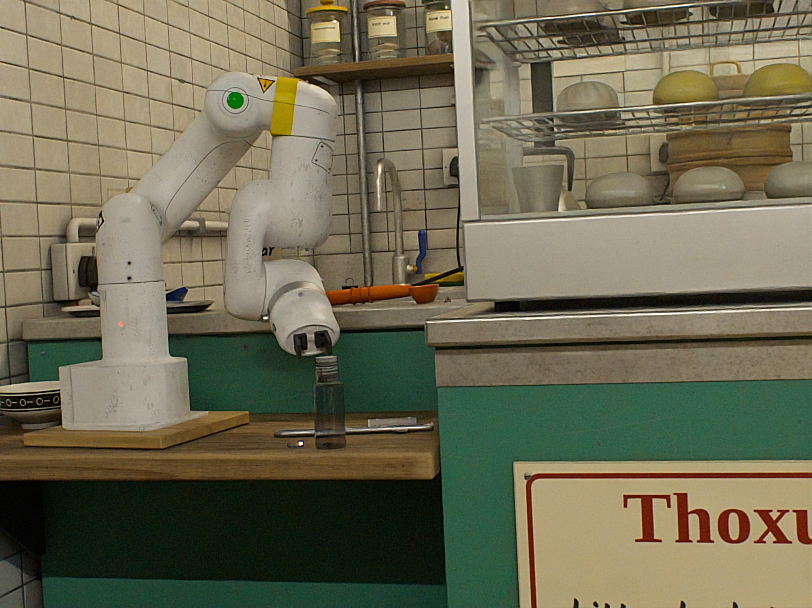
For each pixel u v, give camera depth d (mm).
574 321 1217
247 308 1456
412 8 2966
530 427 1258
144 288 1448
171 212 1570
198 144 1572
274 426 1504
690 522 1217
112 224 1437
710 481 1210
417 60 2792
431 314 1566
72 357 1711
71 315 1794
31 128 1789
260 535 1655
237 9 2617
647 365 1224
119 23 2076
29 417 1573
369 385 1606
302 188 1461
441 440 1282
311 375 1626
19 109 1760
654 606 1230
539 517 1254
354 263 3017
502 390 1264
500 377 1261
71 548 1727
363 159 2981
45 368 1722
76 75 1925
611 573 1239
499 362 1261
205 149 1572
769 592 1201
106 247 1442
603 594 1242
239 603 1668
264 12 2781
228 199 2525
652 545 1227
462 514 1281
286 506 1644
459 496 1280
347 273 3023
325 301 1441
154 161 2189
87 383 1439
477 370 1267
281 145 1467
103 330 1460
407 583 1607
